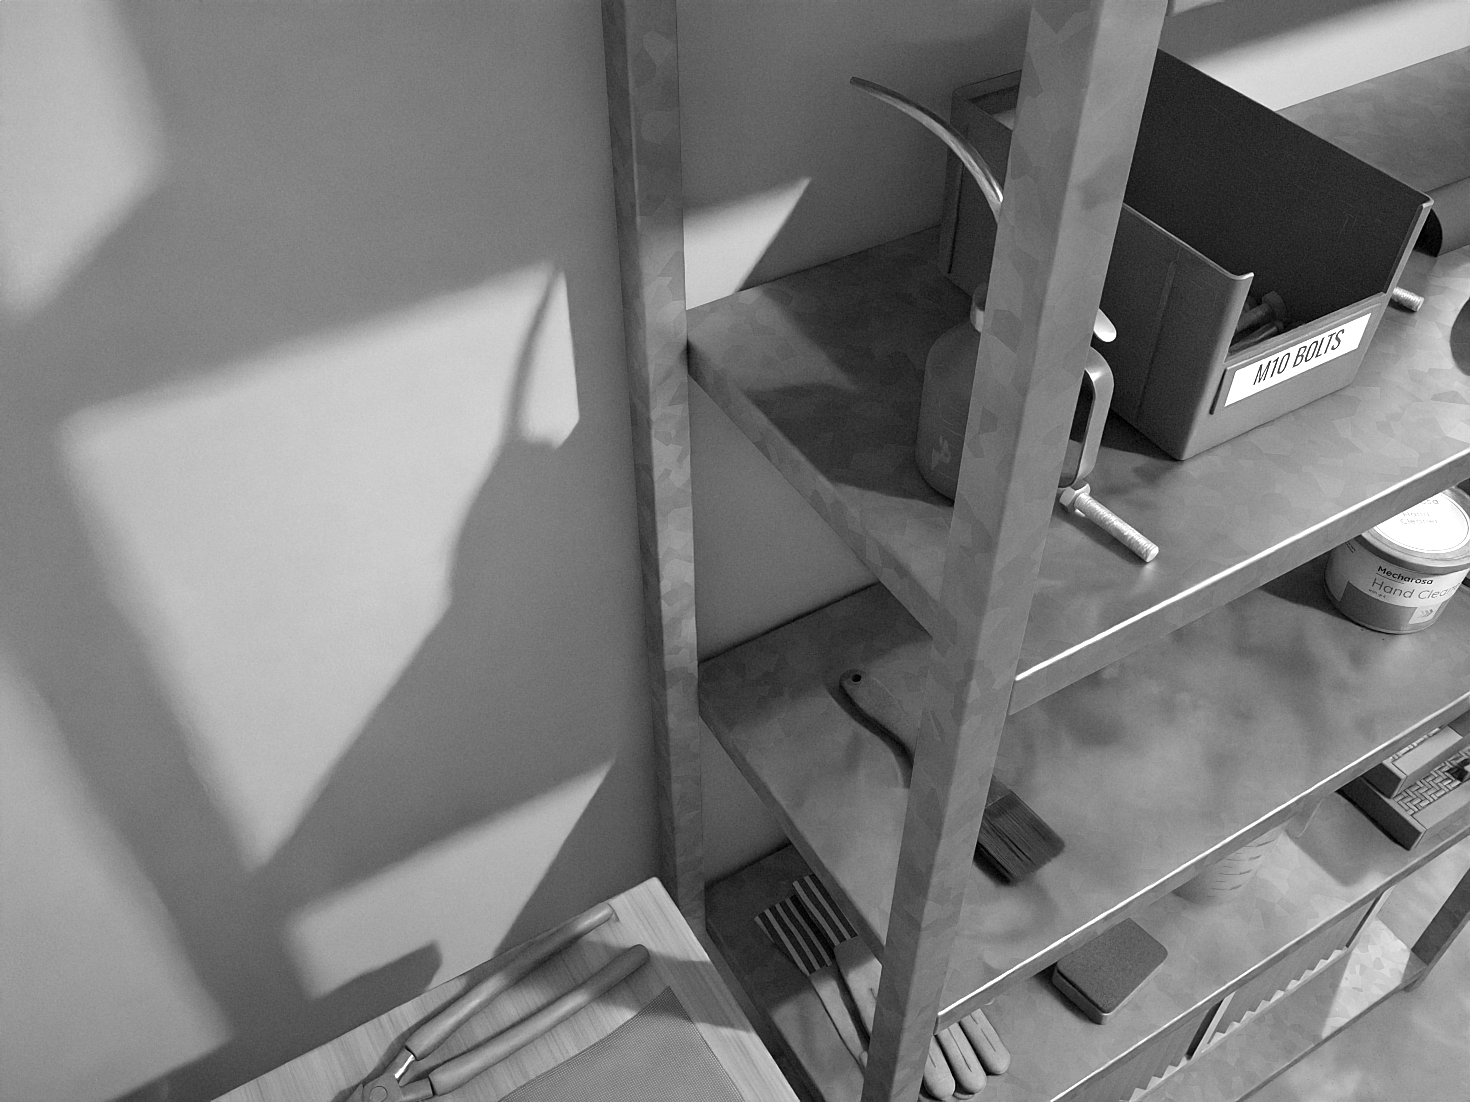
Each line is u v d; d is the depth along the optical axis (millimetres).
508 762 1077
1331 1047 1844
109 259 658
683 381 858
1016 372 502
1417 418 785
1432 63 1111
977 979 913
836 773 1033
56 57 591
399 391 798
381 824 1042
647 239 773
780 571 1109
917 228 942
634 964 942
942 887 758
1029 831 980
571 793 1150
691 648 1042
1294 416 786
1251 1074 1735
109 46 599
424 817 1064
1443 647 1124
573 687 1061
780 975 1292
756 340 837
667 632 1013
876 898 957
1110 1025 1257
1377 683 1097
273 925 1049
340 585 868
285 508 807
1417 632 1136
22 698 793
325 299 734
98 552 758
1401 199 734
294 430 776
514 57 704
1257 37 1004
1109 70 418
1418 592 1092
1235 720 1070
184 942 1006
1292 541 715
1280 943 1317
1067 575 695
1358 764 1044
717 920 1334
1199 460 758
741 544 1059
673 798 1164
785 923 1324
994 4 852
